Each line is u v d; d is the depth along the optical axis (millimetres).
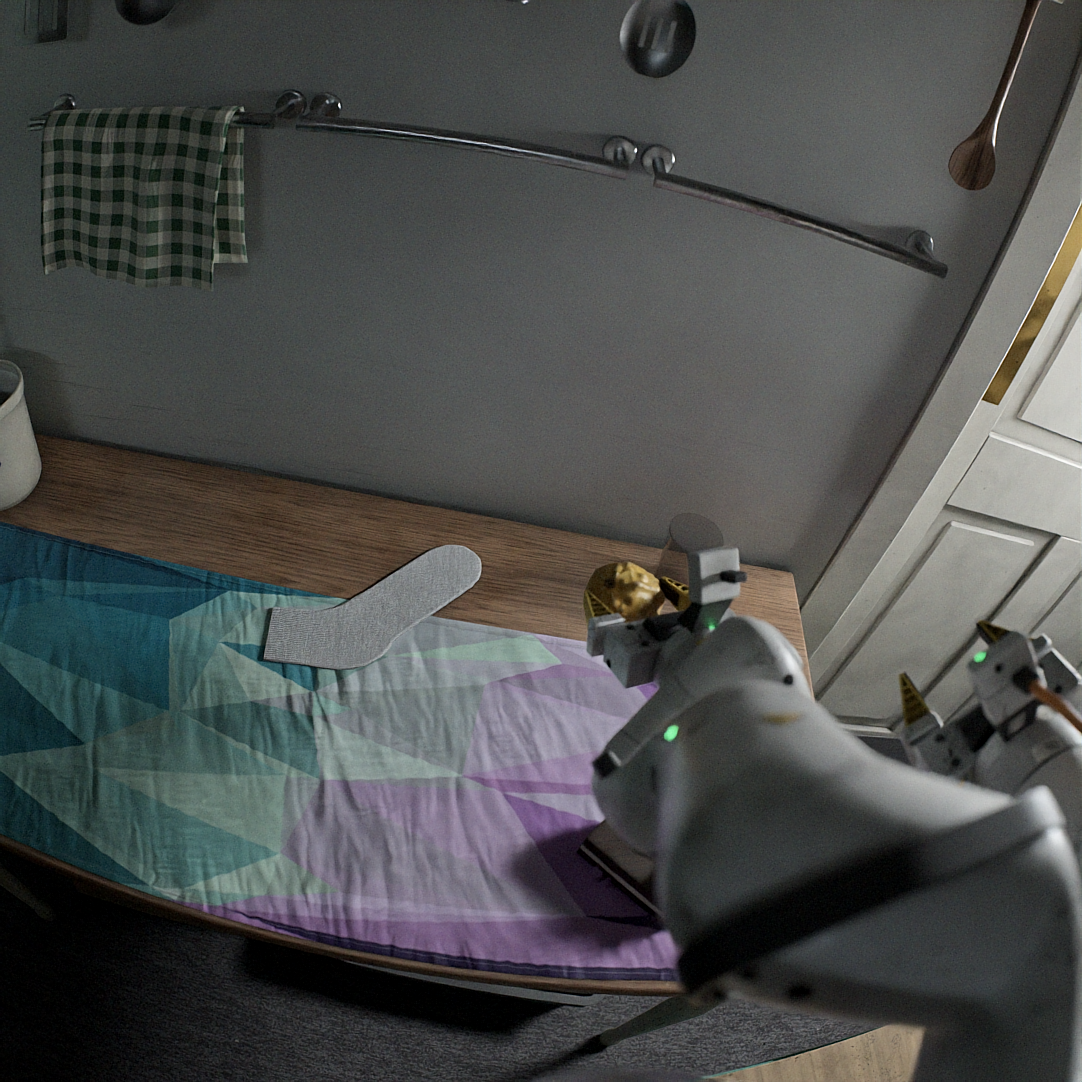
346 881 639
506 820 717
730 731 254
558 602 923
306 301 807
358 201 720
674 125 649
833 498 964
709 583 553
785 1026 1251
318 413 918
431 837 689
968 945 166
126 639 755
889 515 959
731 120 639
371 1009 1160
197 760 684
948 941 167
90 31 553
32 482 851
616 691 849
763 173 674
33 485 855
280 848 645
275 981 1153
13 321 816
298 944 586
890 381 831
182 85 615
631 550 1007
